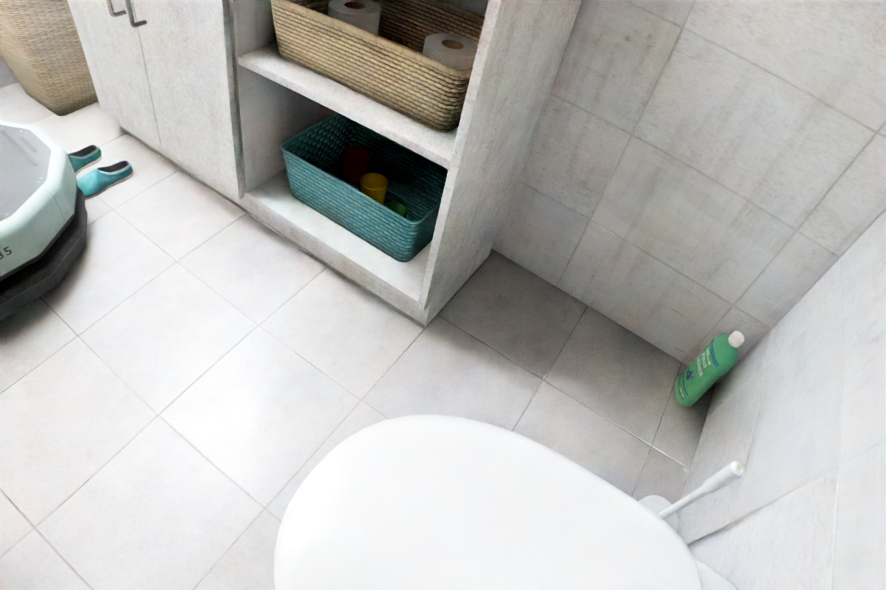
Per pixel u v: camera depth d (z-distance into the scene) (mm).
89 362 989
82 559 758
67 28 1322
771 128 871
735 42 817
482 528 512
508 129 969
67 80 1419
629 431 1162
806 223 935
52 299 1061
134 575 764
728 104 891
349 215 1172
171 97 1142
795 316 1014
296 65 978
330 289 1254
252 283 1216
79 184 1254
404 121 910
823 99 788
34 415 889
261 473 936
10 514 773
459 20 1015
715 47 841
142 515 830
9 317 1006
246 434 978
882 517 477
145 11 998
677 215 1092
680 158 1011
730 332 1190
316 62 945
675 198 1071
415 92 868
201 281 1189
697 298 1188
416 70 834
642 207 1129
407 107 902
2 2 1157
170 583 771
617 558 515
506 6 657
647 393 1242
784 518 649
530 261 1408
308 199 1224
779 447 783
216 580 793
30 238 927
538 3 746
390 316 1239
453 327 1256
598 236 1241
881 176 803
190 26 952
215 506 875
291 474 948
